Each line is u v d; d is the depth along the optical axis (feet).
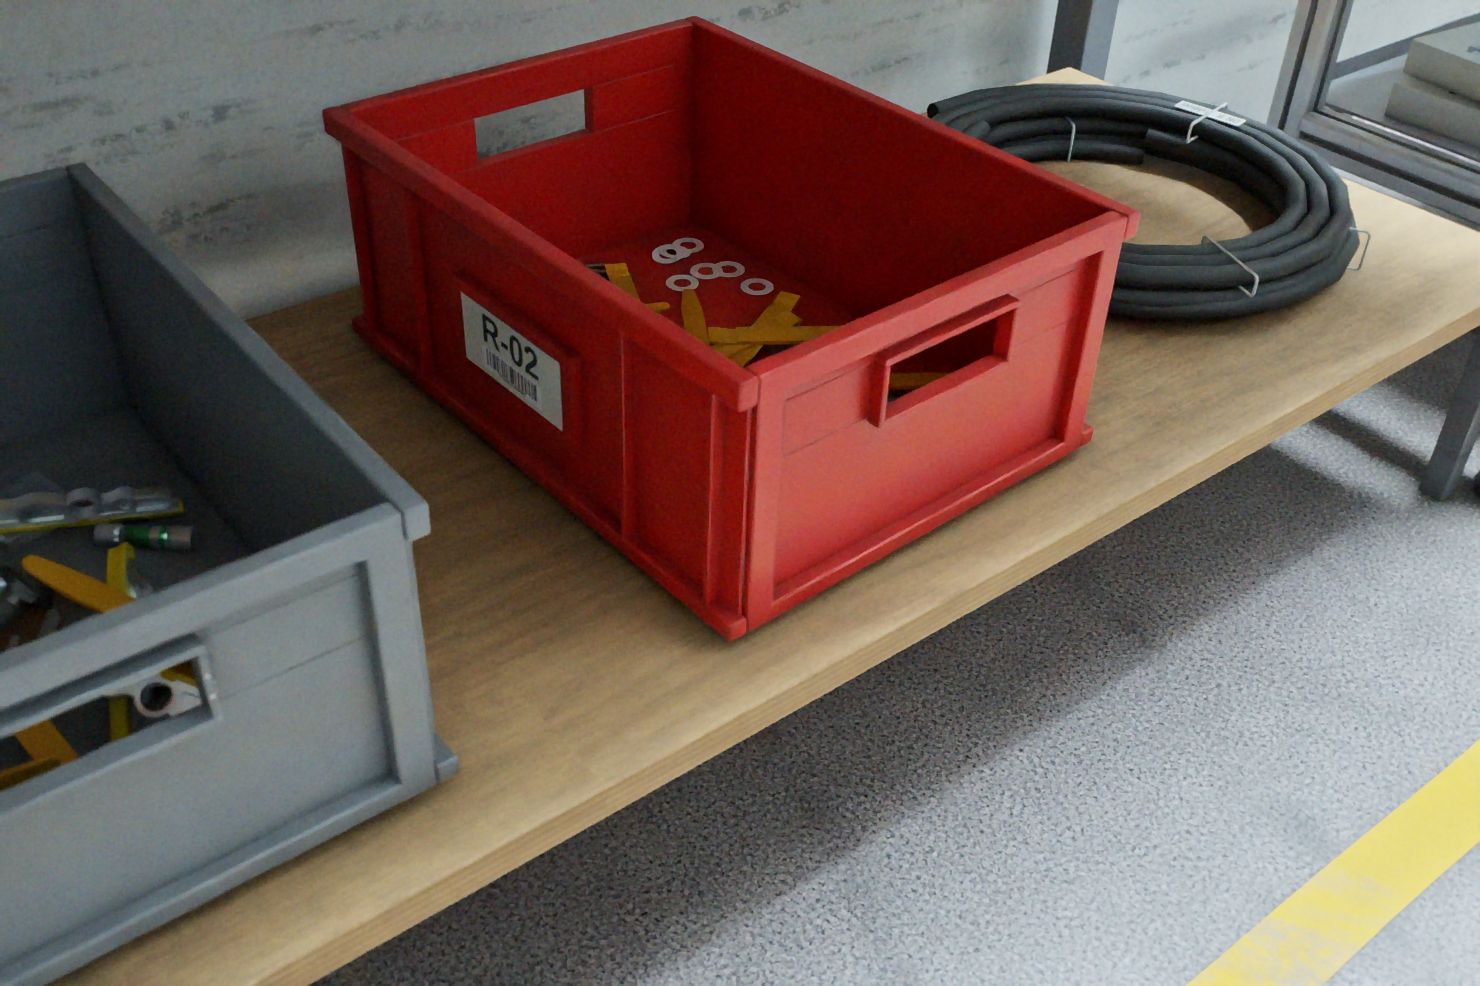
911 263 3.201
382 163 2.858
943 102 4.159
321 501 2.194
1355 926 3.082
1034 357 2.784
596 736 2.378
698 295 3.457
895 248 3.222
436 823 2.224
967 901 3.104
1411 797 3.376
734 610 2.521
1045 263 2.596
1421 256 3.843
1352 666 3.728
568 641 2.556
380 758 2.173
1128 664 3.707
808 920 3.052
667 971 2.942
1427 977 2.990
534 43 3.829
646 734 2.385
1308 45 4.701
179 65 3.275
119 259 2.645
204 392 2.506
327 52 3.480
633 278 3.414
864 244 3.295
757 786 3.341
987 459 2.852
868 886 3.127
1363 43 6.539
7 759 2.237
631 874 3.132
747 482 2.350
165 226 3.439
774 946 2.998
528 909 3.051
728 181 3.591
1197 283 3.398
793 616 2.628
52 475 2.813
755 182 3.511
